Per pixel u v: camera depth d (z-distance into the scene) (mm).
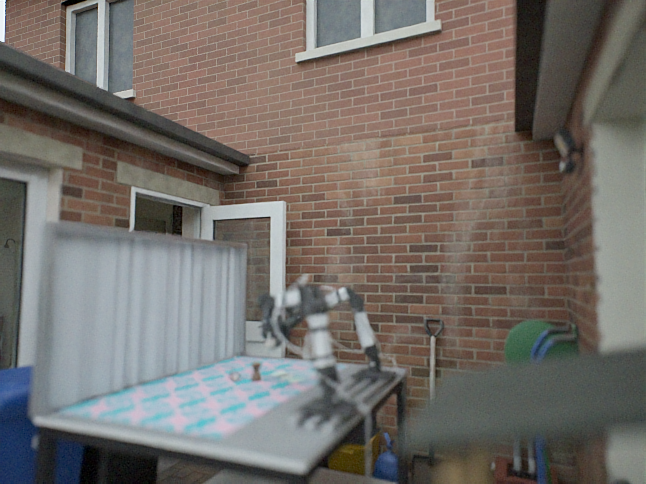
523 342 2462
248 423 1612
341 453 2913
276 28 3914
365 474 2903
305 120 3736
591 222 1853
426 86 3335
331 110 3643
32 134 2453
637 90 1509
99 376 2006
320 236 3612
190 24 4318
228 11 4141
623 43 1246
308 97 3739
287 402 1875
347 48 3578
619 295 1729
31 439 1874
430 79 3326
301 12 3821
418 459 2980
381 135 3453
